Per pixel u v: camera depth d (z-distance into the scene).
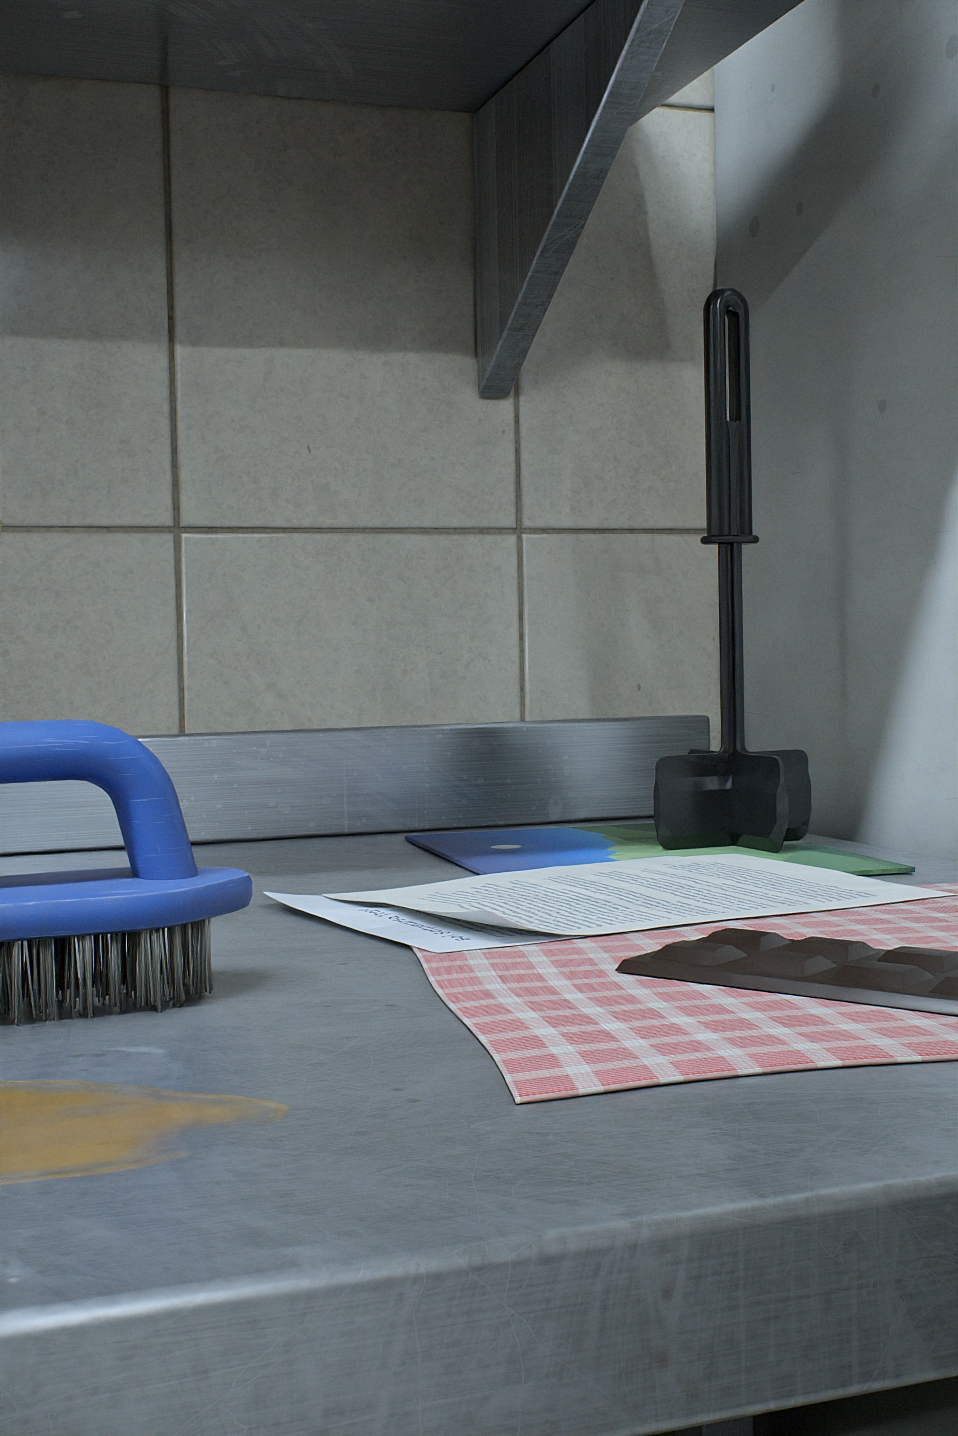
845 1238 0.309
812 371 0.908
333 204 0.934
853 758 0.883
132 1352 0.266
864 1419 0.894
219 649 0.921
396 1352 0.280
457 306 0.960
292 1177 0.325
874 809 0.865
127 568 0.903
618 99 0.785
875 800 0.864
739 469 0.811
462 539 0.965
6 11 0.788
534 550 0.980
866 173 0.853
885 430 0.844
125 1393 0.266
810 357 0.910
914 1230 0.314
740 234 0.978
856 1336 0.310
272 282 0.924
